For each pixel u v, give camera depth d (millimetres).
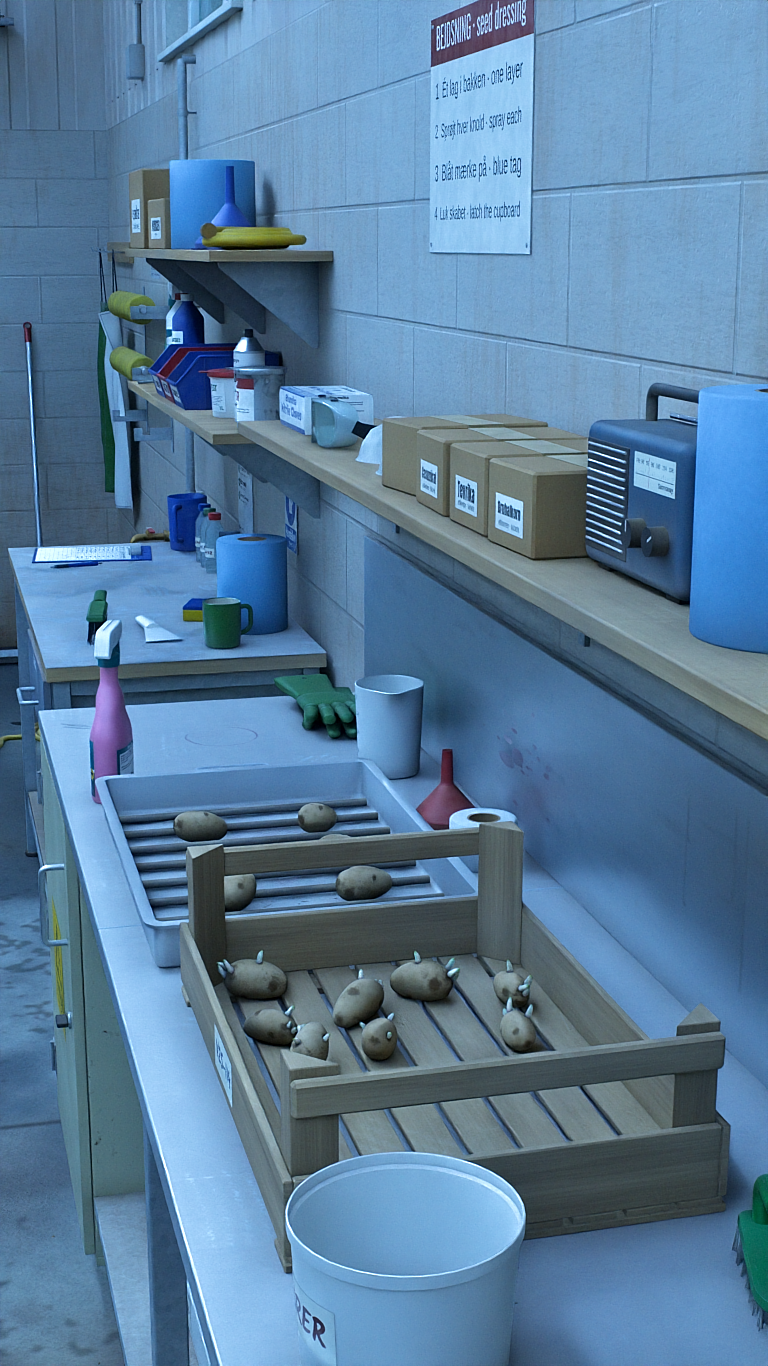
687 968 1993
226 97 4644
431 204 2866
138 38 6182
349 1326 1277
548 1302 1445
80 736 3105
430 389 2946
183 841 2554
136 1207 2882
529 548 1821
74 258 7563
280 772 2721
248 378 3652
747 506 1388
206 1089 1811
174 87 5568
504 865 2069
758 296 1780
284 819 2609
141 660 3670
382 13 3098
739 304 1823
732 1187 1623
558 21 2272
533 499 1803
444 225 2803
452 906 2097
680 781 1982
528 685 2473
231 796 2710
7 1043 3978
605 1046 1517
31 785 5142
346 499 3580
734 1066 1864
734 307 1834
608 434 1714
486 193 2590
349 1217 1417
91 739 2709
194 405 4098
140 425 6874
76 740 3080
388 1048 1826
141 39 6264
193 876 1960
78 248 7557
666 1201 1562
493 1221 1391
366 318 3335
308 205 3763
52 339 7619
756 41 1748
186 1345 2067
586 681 2252
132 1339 2530
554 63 2296
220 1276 1480
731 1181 1633
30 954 4478
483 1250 1404
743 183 1796
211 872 1988
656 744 2043
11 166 7410
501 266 2553
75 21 7337
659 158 1994
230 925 2033
